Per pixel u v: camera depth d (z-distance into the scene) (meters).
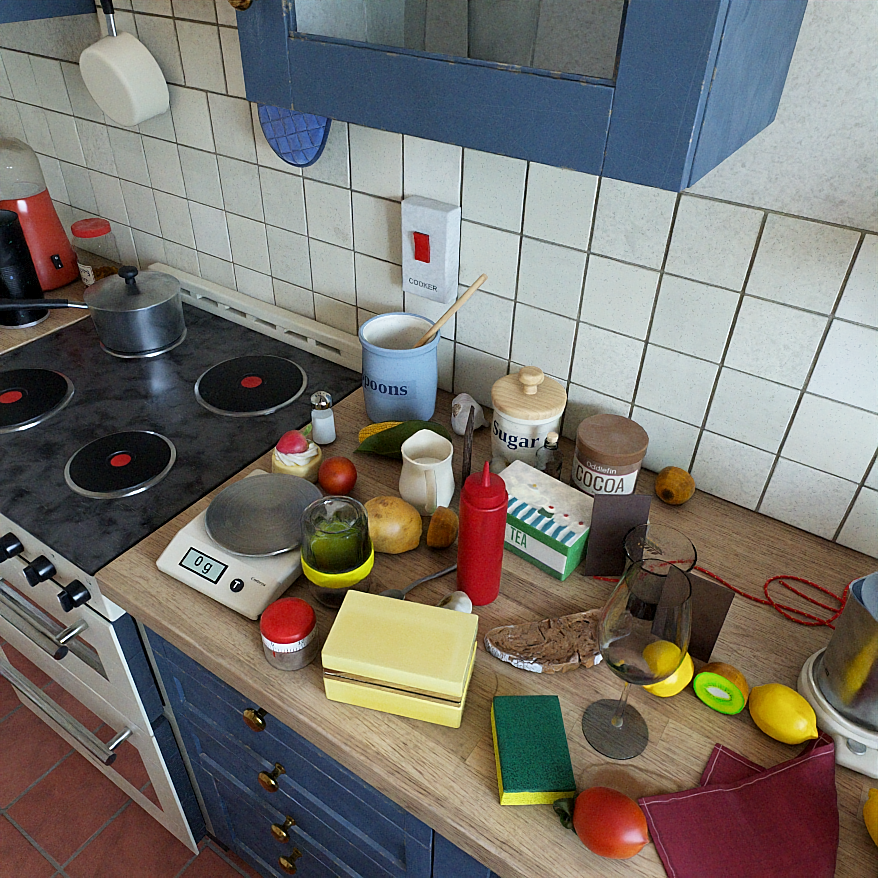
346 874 1.079
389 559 0.963
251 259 1.402
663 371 1.022
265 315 1.400
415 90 0.691
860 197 0.792
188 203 1.430
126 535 0.990
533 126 0.643
